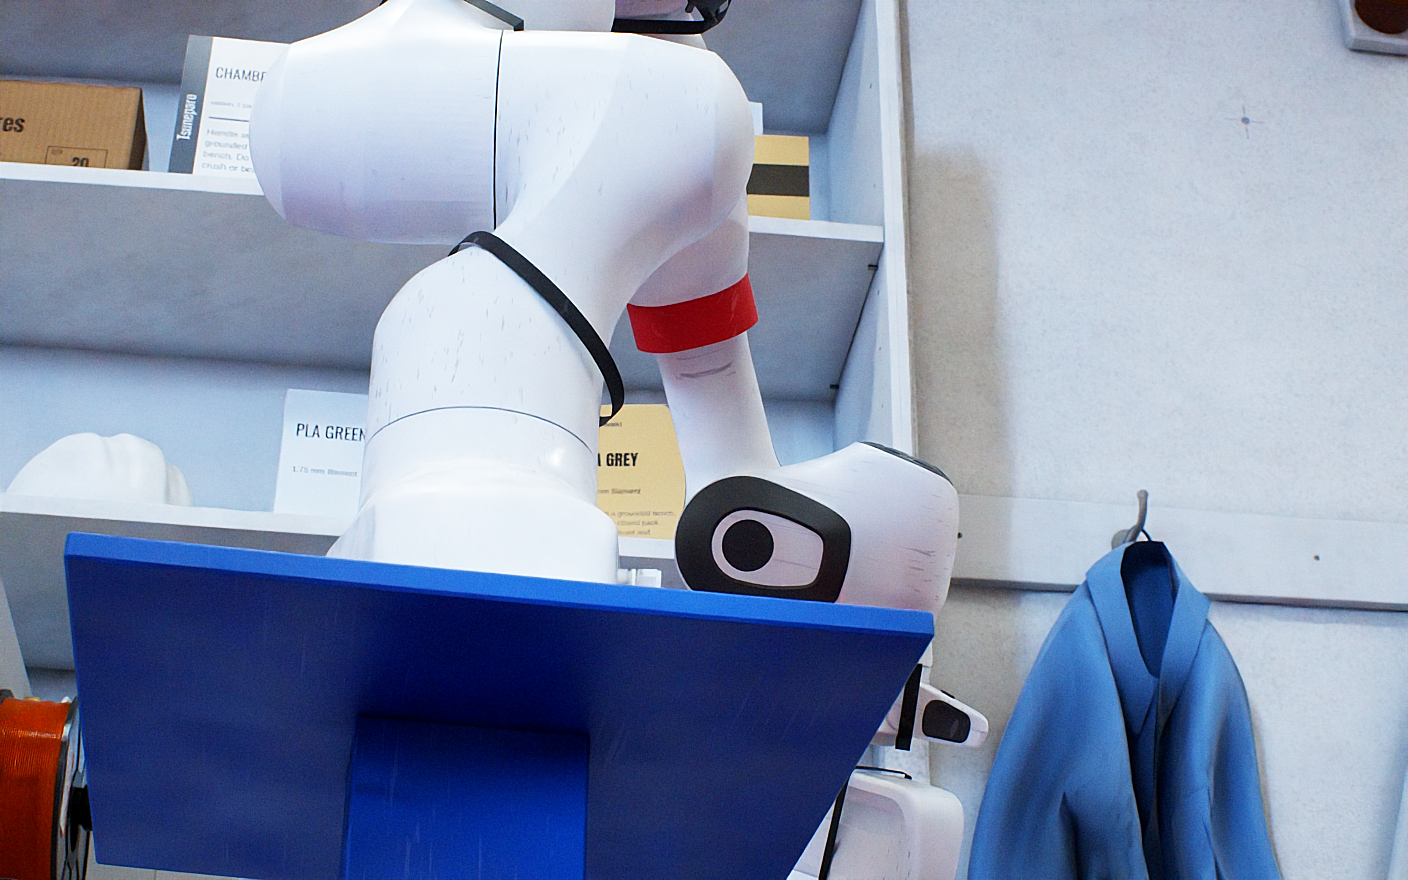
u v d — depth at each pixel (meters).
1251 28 3.091
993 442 2.736
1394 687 2.641
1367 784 2.578
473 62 1.240
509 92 1.232
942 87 2.978
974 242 2.869
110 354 2.631
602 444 2.376
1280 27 3.098
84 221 2.425
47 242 2.456
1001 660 2.603
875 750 2.514
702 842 1.183
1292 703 2.617
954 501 1.614
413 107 1.229
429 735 1.060
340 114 1.230
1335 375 2.838
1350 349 2.859
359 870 1.024
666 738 1.077
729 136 1.248
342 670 1.023
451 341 1.158
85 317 2.574
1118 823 2.391
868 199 2.559
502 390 1.146
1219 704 2.496
